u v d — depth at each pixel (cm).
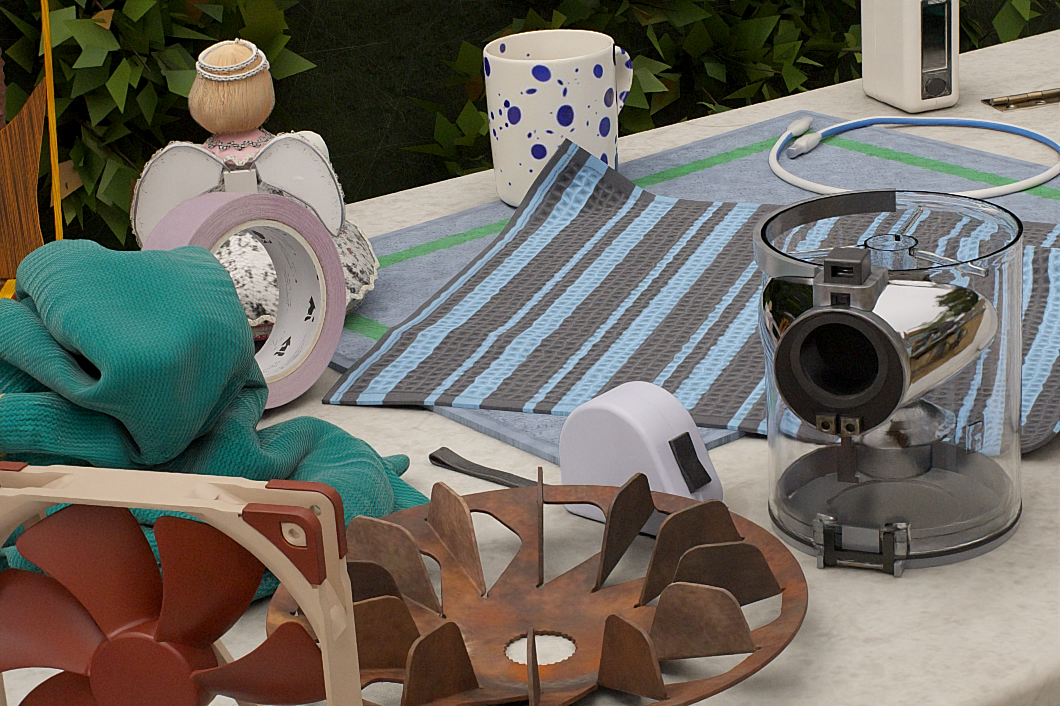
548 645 98.6
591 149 150.3
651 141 166.8
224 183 133.4
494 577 104.8
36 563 82.1
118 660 82.4
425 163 194.1
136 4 162.1
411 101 191.8
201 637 82.4
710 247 142.6
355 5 186.8
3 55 172.1
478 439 119.3
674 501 105.0
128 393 99.9
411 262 144.3
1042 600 99.6
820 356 99.9
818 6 206.2
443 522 103.8
